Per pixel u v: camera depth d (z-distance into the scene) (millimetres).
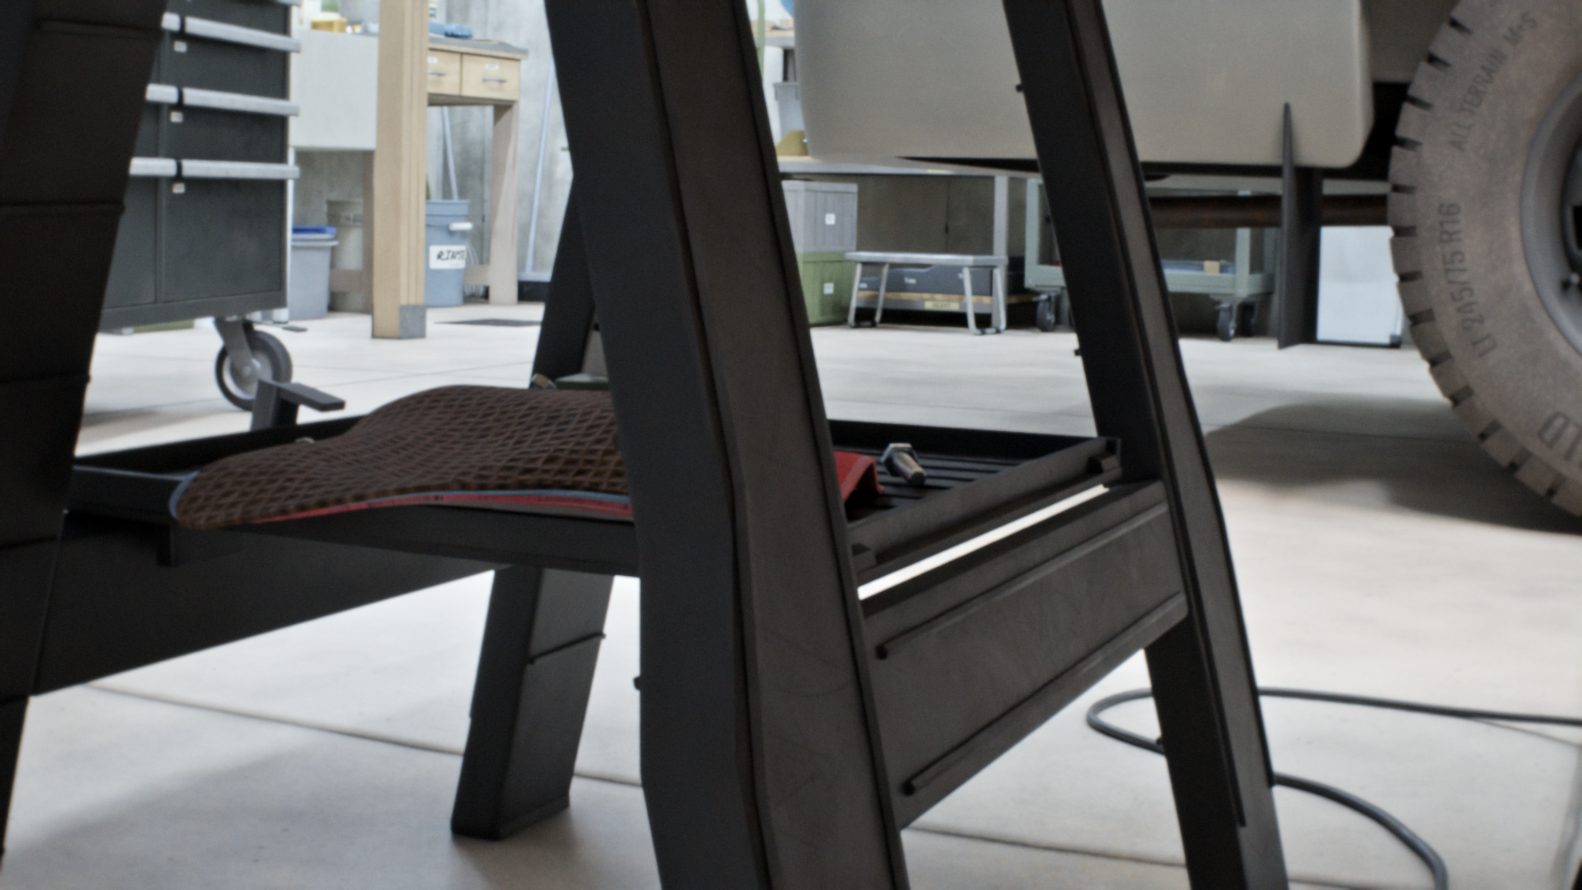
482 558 642
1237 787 912
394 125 5064
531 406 771
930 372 4410
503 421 765
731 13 563
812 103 2639
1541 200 2223
